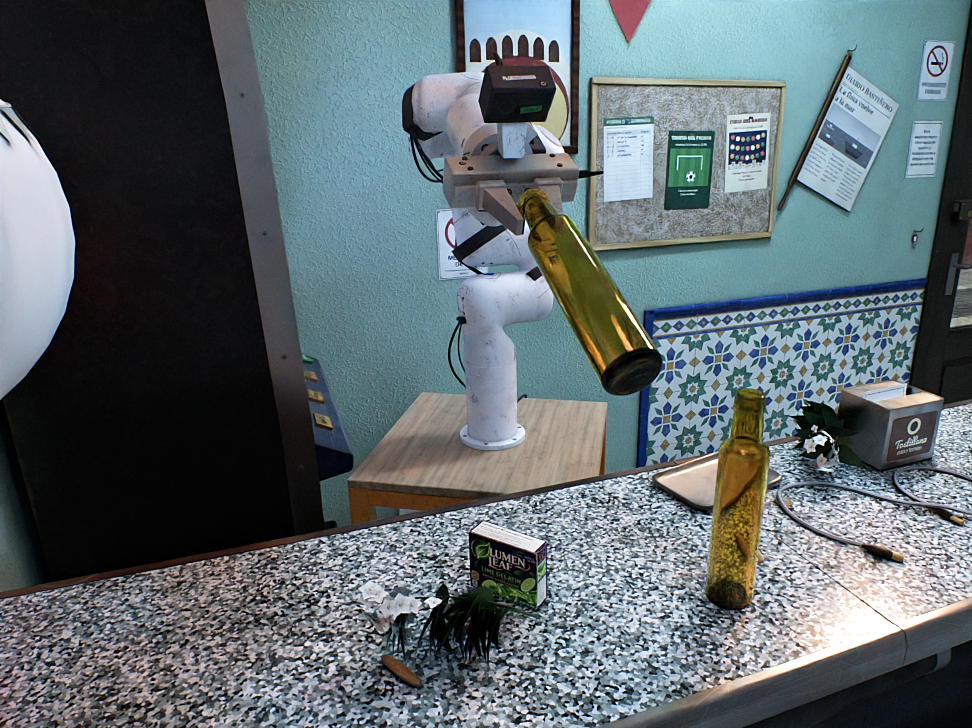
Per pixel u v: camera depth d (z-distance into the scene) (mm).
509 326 2080
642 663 647
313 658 662
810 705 714
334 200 1798
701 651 660
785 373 2528
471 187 688
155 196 1018
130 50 952
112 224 1008
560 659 655
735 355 2419
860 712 861
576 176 719
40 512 1090
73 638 691
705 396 2425
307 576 789
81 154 969
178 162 1015
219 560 822
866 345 2631
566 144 1968
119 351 1063
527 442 1272
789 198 2301
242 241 1079
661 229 2152
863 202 2419
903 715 901
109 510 1127
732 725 613
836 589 744
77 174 974
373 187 1823
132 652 671
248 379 1145
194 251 1059
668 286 2236
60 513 1102
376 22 1707
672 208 2143
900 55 2290
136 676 640
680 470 1009
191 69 985
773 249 2340
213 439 1154
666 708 594
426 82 1010
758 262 2334
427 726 582
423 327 1986
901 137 2394
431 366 2030
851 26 2189
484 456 1220
